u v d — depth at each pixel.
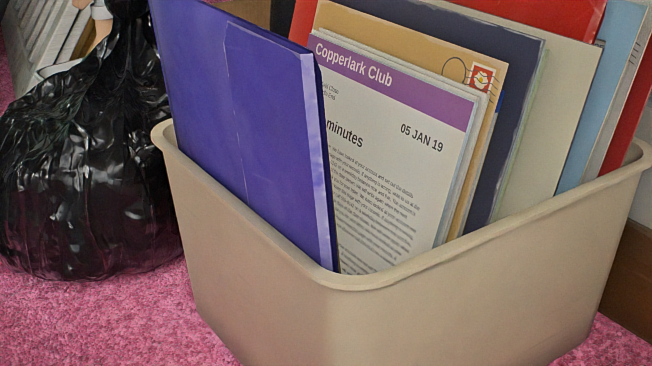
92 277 0.755
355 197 0.607
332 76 0.629
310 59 0.406
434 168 0.536
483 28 0.536
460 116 0.515
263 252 0.548
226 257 0.621
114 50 0.790
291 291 0.528
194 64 0.547
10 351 0.714
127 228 0.739
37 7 1.435
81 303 0.783
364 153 0.597
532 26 0.588
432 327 0.536
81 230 0.720
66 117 0.736
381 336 0.503
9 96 1.330
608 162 0.653
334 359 0.512
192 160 0.629
